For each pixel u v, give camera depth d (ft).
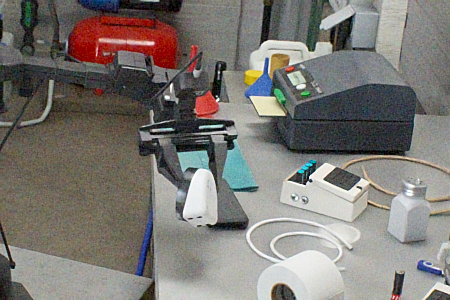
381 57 8.059
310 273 5.622
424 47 10.304
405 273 6.328
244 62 17.262
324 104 7.560
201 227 6.630
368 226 6.796
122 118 15.873
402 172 7.514
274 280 5.685
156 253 6.365
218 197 6.824
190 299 5.921
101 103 15.899
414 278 6.286
